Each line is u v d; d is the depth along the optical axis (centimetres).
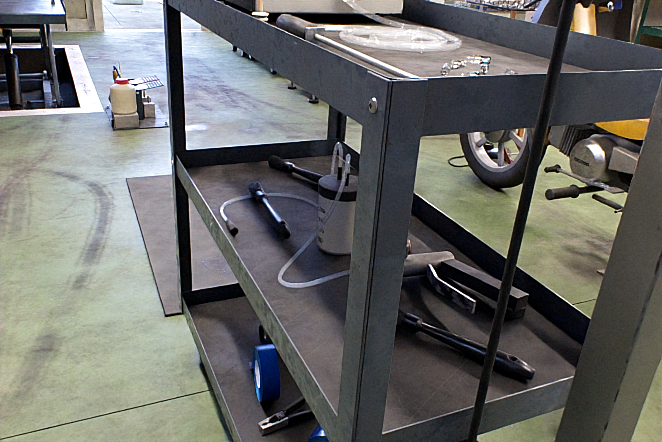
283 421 100.0
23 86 428.0
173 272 168.2
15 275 163.3
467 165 266.8
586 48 67.0
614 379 44.6
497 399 57.5
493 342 39.4
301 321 73.3
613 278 43.5
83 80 368.2
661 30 373.8
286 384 110.3
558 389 61.1
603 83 46.0
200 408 122.2
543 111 32.7
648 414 128.8
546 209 228.1
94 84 360.8
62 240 182.7
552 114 45.2
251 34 63.0
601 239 206.9
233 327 125.2
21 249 176.3
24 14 288.6
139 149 261.1
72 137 270.1
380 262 43.7
